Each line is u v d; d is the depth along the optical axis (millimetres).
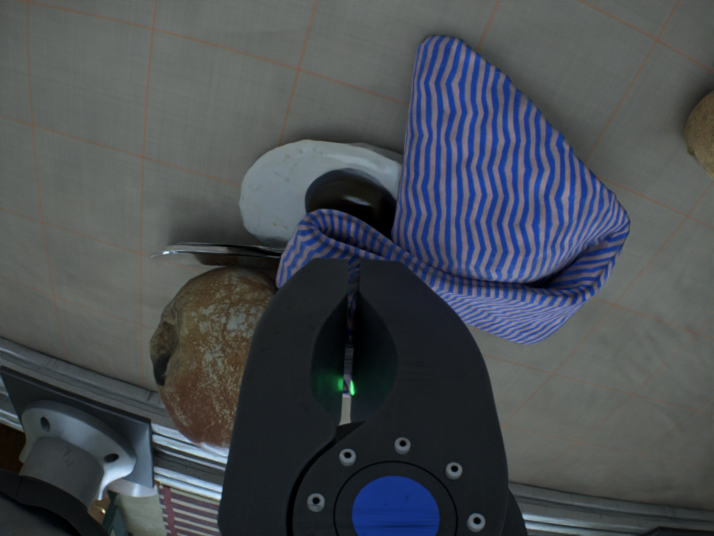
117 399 378
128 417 355
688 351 299
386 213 220
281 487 100
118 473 391
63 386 364
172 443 383
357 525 94
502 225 188
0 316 355
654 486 421
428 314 148
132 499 2564
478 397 121
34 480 324
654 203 234
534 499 422
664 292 269
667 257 253
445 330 141
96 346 361
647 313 281
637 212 238
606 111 207
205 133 237
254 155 242
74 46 211
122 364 372
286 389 120
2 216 286
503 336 289
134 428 364
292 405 117
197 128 235
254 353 129
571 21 185
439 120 189
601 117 210
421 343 136
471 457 108
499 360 320
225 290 240
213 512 2482
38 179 264
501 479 104
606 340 299
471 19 190
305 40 203
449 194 192
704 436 362
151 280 307
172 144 242
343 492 100
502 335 289
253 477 101
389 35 199
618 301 277
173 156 247
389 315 146
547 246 189
